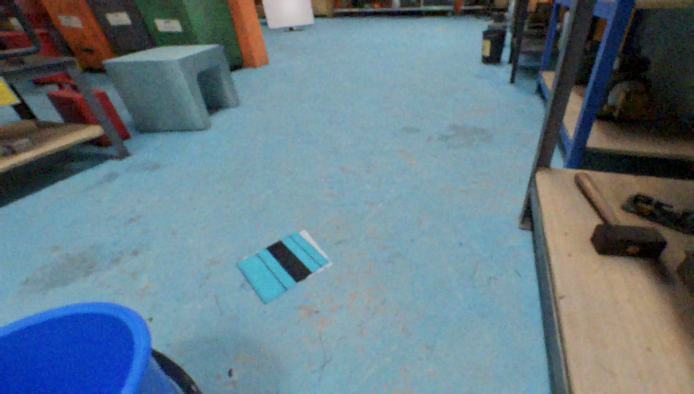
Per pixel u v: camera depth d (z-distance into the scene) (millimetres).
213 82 1841
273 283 755
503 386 549
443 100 1944
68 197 1114
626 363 397
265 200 1063
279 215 989
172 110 1561
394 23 6344
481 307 685
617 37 846
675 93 1308
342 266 799
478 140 1427
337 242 875
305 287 745
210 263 821
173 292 744
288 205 1034
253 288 745
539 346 608
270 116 1783
